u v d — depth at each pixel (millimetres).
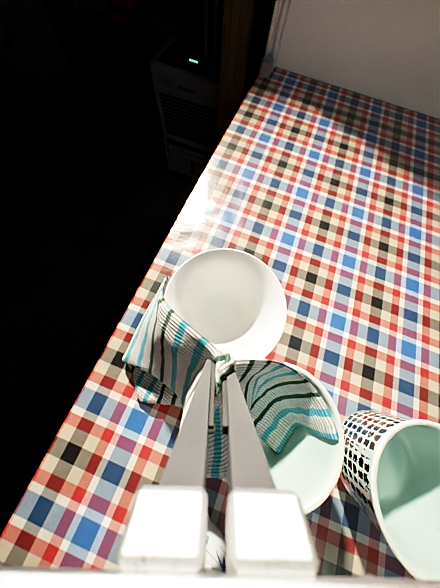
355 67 298
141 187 1360
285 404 150
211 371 87
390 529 126
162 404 165
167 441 157
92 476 147
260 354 116
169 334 110
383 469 151
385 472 151
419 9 238
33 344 1006
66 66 1294
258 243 220
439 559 111
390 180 264
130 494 145
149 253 1207
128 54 1123
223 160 256
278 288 129
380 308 205
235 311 179
